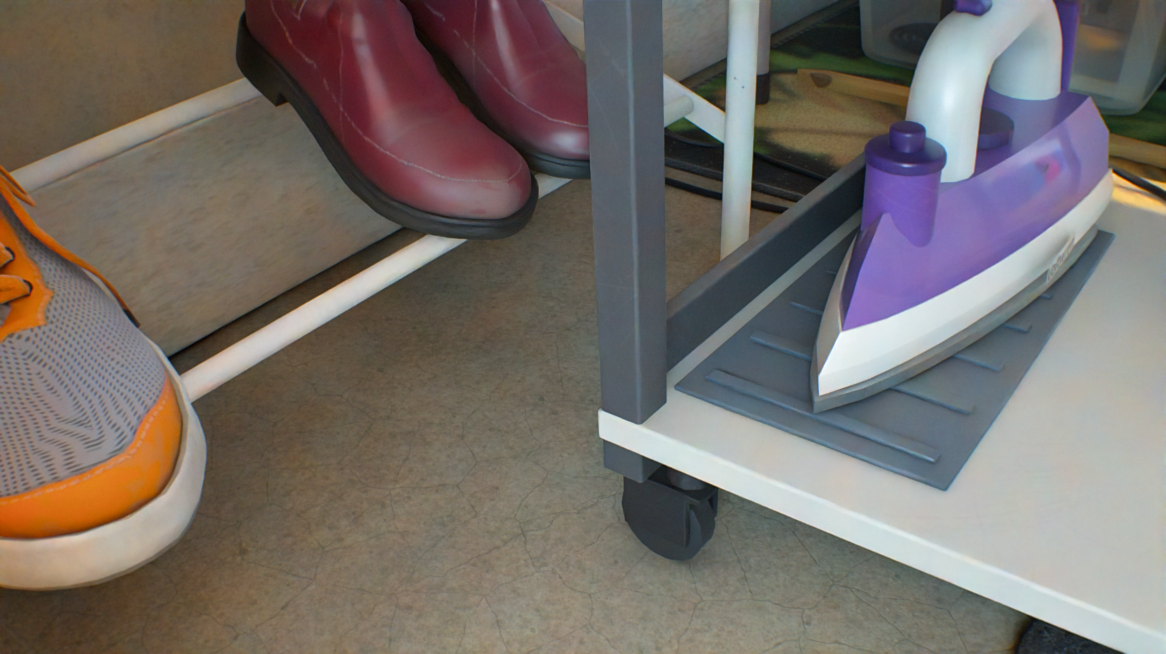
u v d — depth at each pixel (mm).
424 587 538
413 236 853
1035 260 535
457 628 515
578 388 677
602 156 423
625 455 496
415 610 526
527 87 613
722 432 474
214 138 684
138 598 532
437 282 791
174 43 652
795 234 584
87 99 616
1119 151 939
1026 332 523
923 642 498
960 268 496
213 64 681
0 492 350
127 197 645
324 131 571
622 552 556
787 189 894
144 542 368
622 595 531
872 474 446
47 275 397
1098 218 633
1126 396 482
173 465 380
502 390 678
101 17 605
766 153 955
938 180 466
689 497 506
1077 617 381
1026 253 529
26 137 592
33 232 397
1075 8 570
